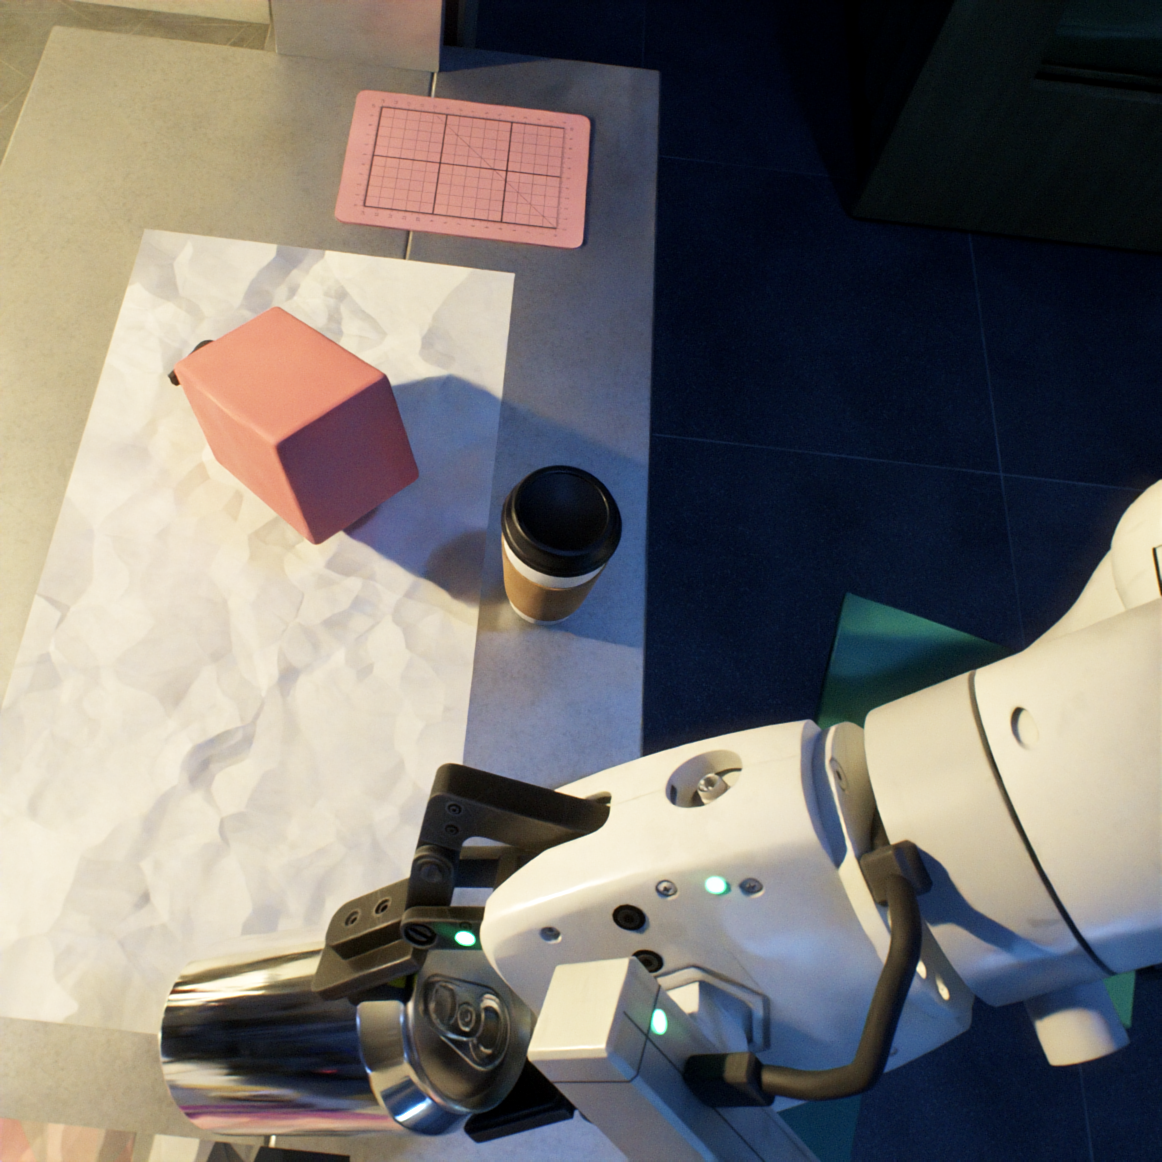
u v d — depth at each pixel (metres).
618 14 2.416
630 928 0.307
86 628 0.724
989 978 0.279
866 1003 0.306
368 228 0.884
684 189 2.207
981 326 2.103
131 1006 0.628
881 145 2.055
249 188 0.895
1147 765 0.256
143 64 0.947
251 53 0.960
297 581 0.748
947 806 0.277
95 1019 0.624
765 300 2.098
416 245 0.880
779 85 2.352
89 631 0.723
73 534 0.753
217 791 0.684
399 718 0.711
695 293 2.095
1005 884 0.269
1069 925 0.268
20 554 0.744
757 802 0.295
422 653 0.731
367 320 0.845
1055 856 0.264
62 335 0.822
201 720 0.702
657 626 1.794
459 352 0.837
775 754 0.306
